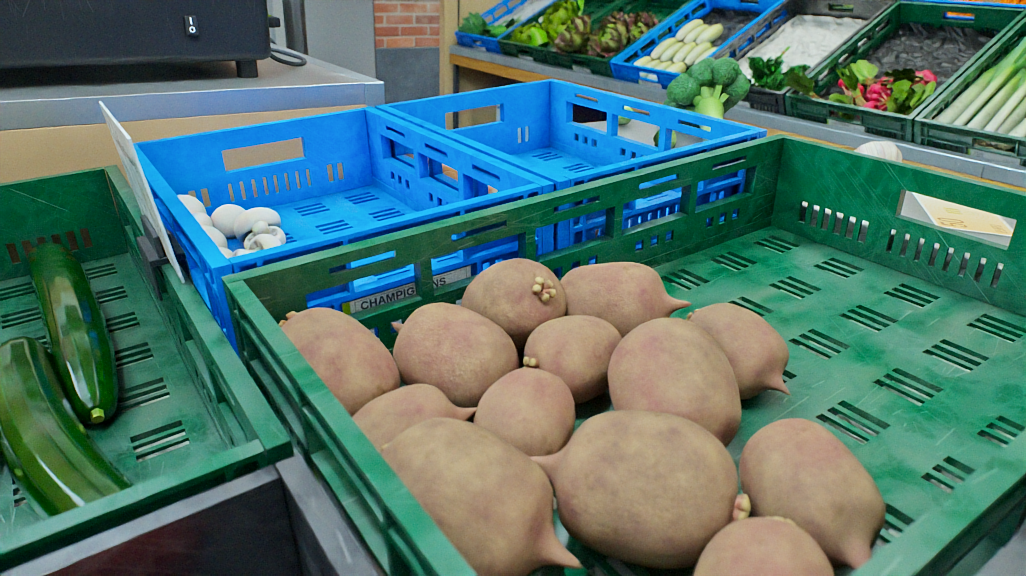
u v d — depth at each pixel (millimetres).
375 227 544
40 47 795
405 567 306
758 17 2593
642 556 350
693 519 338
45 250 726
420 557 278
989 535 330
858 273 689
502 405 412
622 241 669
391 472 296
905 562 250
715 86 1047
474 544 324
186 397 565
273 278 478
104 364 554
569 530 367
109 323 675
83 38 815
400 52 4915
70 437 449
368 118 910
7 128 752
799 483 352
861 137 1976
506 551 325
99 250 808
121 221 797
